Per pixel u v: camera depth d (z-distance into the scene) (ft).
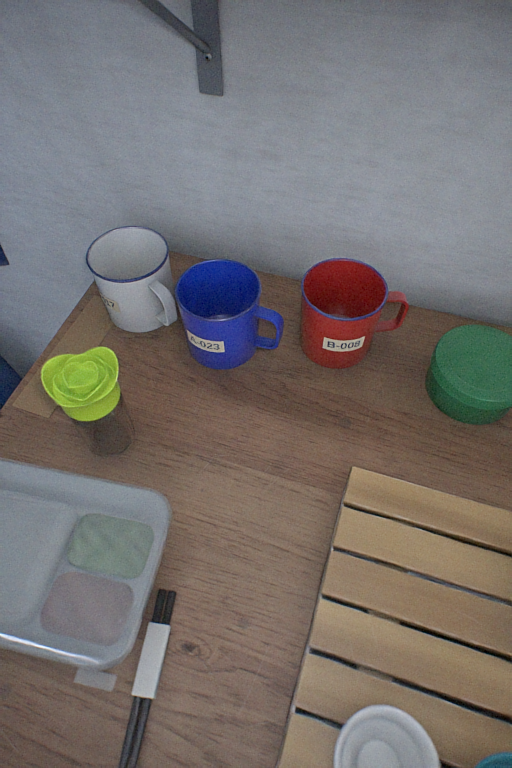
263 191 1.878
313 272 1.755
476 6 1.259
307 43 1.442
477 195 1.637
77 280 2.672
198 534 1.500
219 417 1.726
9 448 1.662
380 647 1.197
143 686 1.258
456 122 1.484
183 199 2.025
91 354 1.428
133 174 2.004
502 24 1.271
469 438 1.677
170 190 2.010
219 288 1.863
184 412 1.737
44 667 1.306
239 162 1.814
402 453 1.647
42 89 1.830
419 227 1.794
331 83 1.507
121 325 1.919
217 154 1.816
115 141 1.908
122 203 2.144
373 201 1.770
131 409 1.745
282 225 1.974
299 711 1.237
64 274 2.666
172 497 1.565
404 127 1.541
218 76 1.578
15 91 1.872
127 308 1.819
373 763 1.062
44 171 2.139
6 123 2.001
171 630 1.354
